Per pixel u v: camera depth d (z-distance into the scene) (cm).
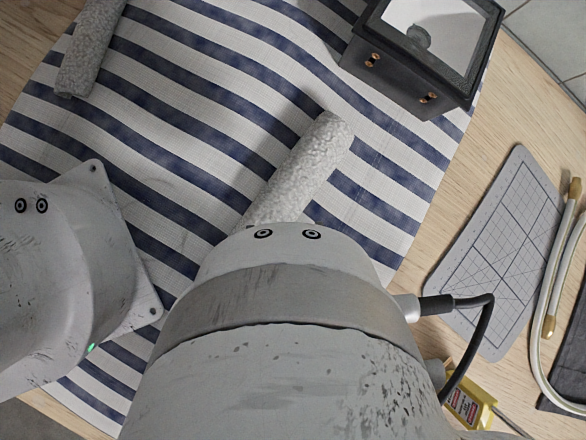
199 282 8.1
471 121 25.3
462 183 25.3
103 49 20.3
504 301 25.9
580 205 27.3
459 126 25.0
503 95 25.8
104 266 16.8
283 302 6.4
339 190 24.0
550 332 25.6
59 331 14.5
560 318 27.3
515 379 26.8
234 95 23.0
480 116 25.5
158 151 22.5
